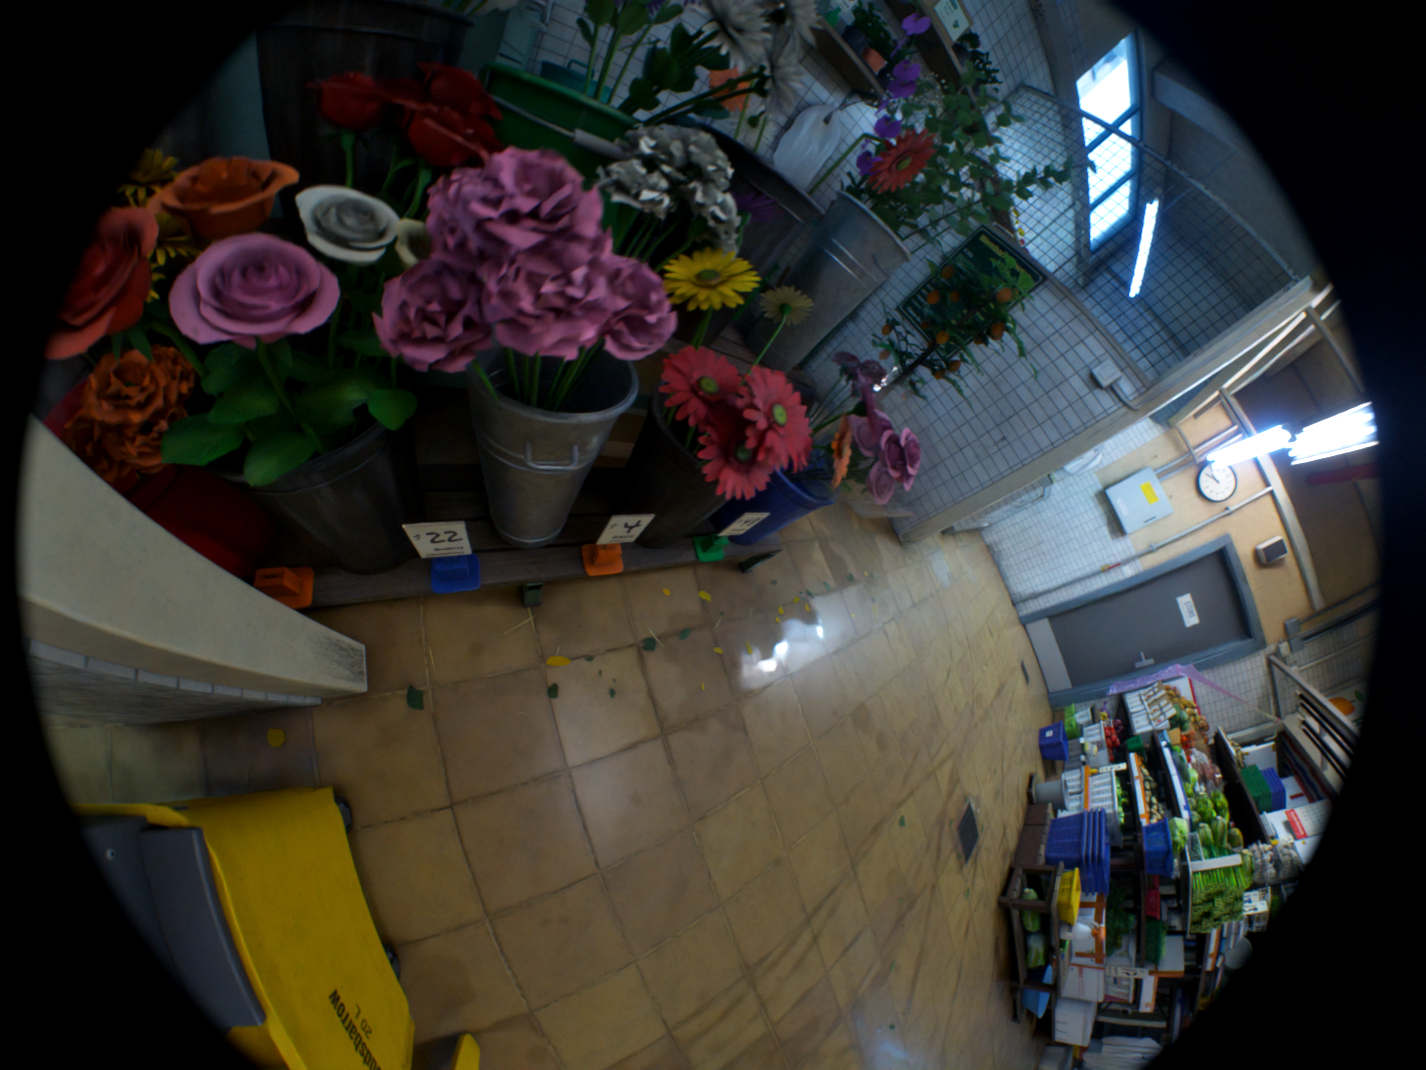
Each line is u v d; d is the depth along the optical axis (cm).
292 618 23.2
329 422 17.6
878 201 36.3
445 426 63.5
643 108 18.4
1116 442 190.4
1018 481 114.1
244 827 11.0
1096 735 162.5
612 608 67.9
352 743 34.4
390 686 41.0
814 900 58.5
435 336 12.1
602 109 16.5
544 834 43.3
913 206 35.2
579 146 18.5
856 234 38.1
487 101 11.1
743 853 57.3
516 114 15.9
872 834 75.1
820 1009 43.9
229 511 19.7
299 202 7.6
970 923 76.7
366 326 18.3
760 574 95.5
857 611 114.1
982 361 117.3
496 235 9.7
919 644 130.2
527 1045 22.9
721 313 44.4
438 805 37.4
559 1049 24.3
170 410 8.5
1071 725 198.9
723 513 68.4
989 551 301.7
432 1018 19.6
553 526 45.6
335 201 9.0
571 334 12.1
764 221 29.3
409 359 12.2
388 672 41.6
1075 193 103.5
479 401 23.9
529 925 34.8
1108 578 206.5
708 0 9.0
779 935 51.0
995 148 25.6
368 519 26.1
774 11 9.9
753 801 64.0
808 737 79.1
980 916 80.8
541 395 38.0
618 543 52.9
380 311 17.7
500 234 9.0
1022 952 74.0
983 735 133.8
